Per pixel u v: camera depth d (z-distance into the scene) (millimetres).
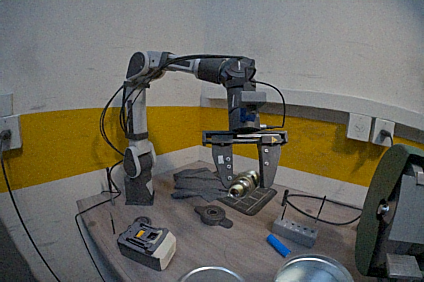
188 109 807
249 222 428
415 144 273
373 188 227
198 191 572
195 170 694
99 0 366
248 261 296
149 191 494
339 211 437
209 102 837
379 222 159
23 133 294
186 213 460
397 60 279
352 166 466
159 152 714
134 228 317
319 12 438
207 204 512
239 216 455
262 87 620
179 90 738
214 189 582
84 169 466
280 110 623
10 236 231
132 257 273
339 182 502
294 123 595
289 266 194
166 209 471
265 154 263
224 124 800
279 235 368
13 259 169
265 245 340
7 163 254
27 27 219
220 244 348
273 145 267
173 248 299
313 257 191
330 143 515
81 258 456
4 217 227
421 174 83
